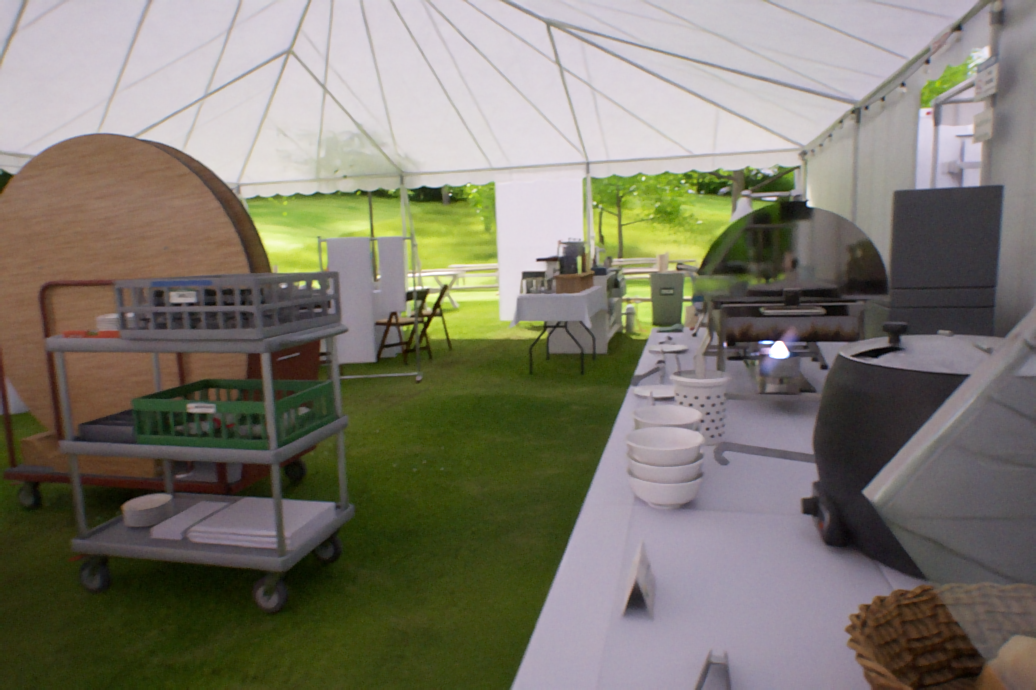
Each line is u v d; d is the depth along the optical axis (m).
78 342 2.193
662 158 9.911
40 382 3.246
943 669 0.607
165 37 6.752
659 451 0.982
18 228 3.152
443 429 4.453
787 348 2.255
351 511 2.539
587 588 0.795
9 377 3.288
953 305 3.410
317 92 8.732
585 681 0.625
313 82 8.514
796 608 0.738
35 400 3.269
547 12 6.892
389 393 5.660
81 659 2.002
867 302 1.506
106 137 2.969
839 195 7.464
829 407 0.854
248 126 9.586
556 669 0.644
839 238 1.486
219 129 9.293
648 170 10.041
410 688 1.815
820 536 0.915
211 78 7.846
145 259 3.007
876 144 6.044
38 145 7.915
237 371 2.971
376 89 8.631
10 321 3.239
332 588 2.332
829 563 0.838
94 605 2.308
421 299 7.216
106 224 3.031
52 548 2.790
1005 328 3.592
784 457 1.191
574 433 4.256
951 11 4.091
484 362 7.084
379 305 7.508
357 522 2.927
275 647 2.027
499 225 10.716
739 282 1.539
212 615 2.221
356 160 10.612
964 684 0.599
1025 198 3.387
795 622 0.711
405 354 7.016
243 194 11.738
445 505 3.115
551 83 8.262
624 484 1.138
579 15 6.576
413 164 10.661
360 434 4.395
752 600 0.757
